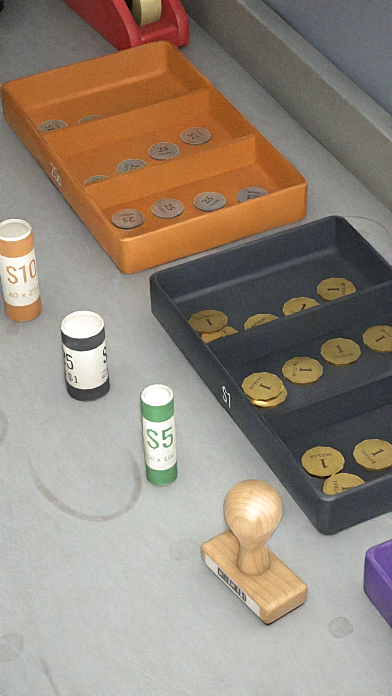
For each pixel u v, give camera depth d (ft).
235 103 4.197
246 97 4.218
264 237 3.563
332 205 3.830
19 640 2.840
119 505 3.087
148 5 4.337
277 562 2.889
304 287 3.569
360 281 3.580
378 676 2.755
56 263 3.687
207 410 3.288
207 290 3.565
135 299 3.576
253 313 3.504
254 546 2.812
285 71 4.087
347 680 2.751
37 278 3.492
